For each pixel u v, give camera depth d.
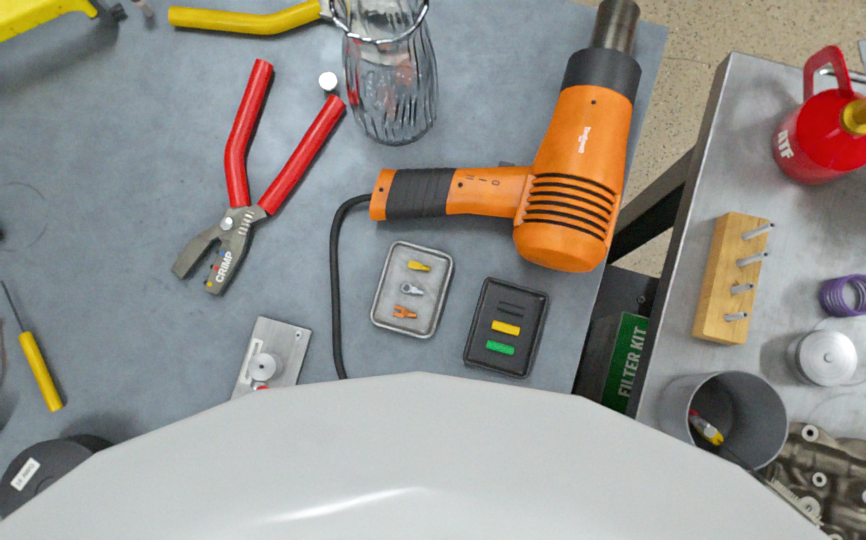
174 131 0.699
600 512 0.096
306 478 0.098
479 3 0.712
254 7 0.712
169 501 0.100
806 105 0.646
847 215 0.688
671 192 0.910
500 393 0.112
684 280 0.682
